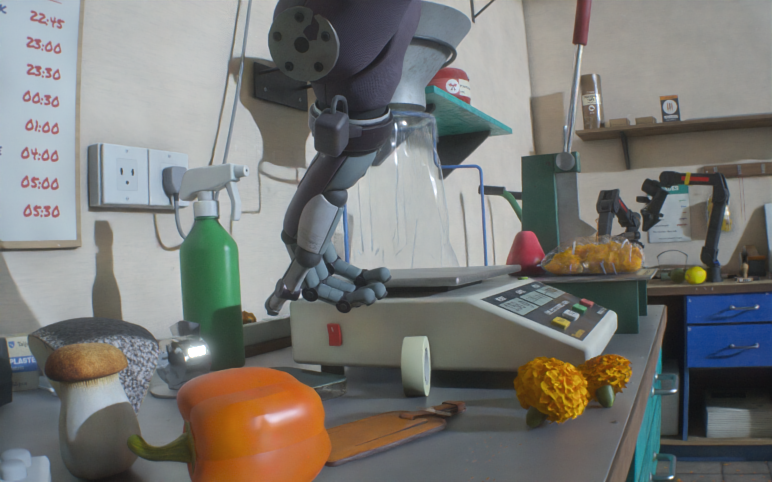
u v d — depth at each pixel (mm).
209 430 296
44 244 745
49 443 433
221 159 1087
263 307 1176
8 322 703
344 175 483
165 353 612
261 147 1191
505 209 2655
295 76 371
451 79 1633
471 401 541
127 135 895
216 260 735
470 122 1769
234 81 1123
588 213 3117
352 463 394
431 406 499
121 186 839
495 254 2495
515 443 414
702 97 2829
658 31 2913
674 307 2911
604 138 3029
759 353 2191
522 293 698
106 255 853
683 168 2888
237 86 1080
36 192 735
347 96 444
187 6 1011
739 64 2733
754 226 2733
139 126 916
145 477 368
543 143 3215
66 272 789
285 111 1265
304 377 591
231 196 744
